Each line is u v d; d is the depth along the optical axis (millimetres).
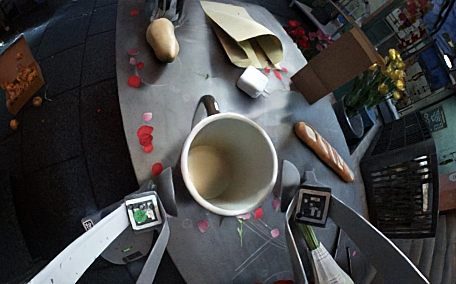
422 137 227
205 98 147
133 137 197
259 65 323
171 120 224
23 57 455
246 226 217
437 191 144
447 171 842
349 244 290
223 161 223
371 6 2882
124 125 197
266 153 141
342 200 313
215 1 362
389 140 389
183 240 182
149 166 195
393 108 682
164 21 210
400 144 308
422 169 221
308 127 295
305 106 343
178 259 170
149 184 99
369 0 2800
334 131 367
